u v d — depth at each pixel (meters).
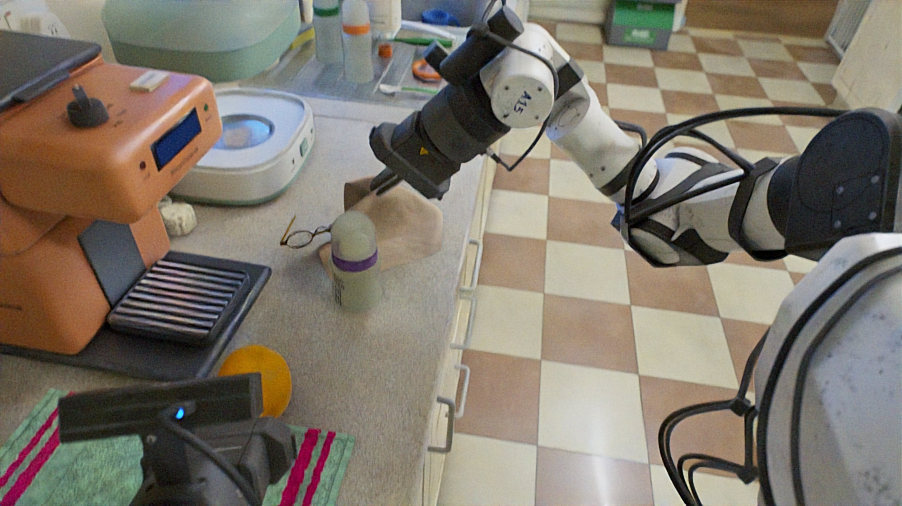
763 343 0.454
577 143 0.673
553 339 1.936
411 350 0.727
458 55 0.634
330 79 1.297
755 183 0.567
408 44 1.467
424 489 0.936
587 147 0.676
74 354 0.674
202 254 0.842
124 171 0.502
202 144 0.609
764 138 3.030
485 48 0.618
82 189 0.508
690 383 1.828
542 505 1.512
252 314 0.760
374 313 0.771
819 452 0.336
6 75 0.558
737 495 1.560
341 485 0.592
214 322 0.709
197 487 0.411
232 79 0.792
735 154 0.578
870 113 0.445
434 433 0.989
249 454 0.471
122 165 0.499
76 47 0.613
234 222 0.900
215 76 0.778
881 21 2.846
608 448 1.644
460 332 1.432
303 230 0.853
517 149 2.841
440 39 1.425
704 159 0.708
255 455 0.475
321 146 1.078
